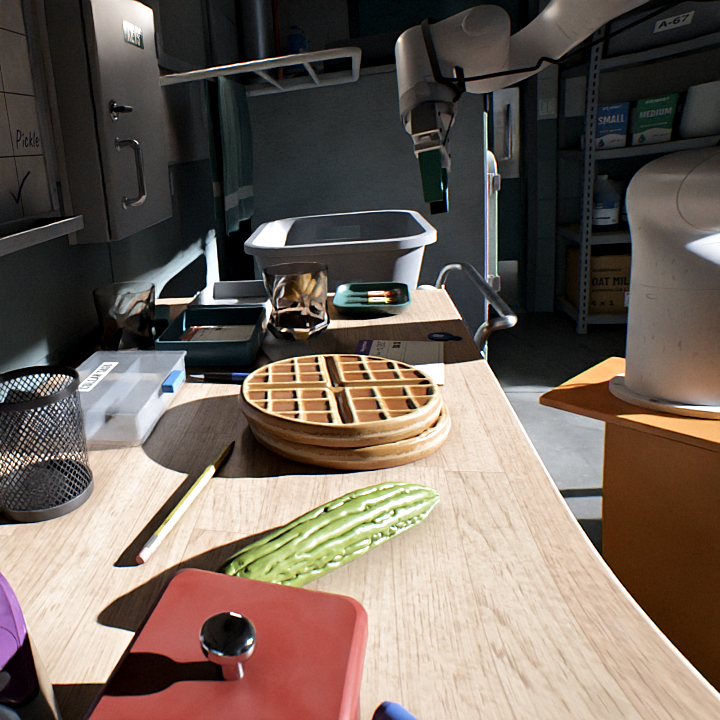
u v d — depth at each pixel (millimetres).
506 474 451
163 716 213
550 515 397
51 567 411
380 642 315
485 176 1688
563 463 1995
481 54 799
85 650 335
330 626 246
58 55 804
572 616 318
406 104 836
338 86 1754
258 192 1897
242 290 1069
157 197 1010
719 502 744
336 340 802
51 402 452
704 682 295
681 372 737
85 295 912
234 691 220
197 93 1631
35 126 758
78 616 362
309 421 496
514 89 3438
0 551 435
